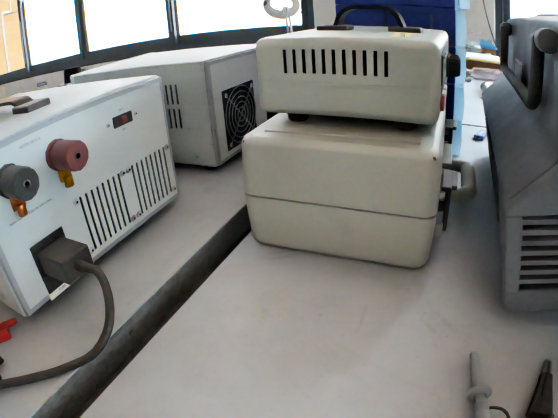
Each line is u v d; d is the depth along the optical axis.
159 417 0.199
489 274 0.290
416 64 0.262
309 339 0.252
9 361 0.223
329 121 0.336
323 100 0.307
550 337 0.218
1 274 0.234
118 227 0.340
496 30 1.601
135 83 0.338
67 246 0.262
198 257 0.350
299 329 0.261
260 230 0.347
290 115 0.340
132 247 0.357
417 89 0.270
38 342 0.244
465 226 0.357
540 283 0.219
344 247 0.320
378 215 0.293
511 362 0.208
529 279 0.222
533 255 0.214
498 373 0.203
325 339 0.251
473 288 0.278
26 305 0.249
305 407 0.204
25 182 0.221
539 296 0.223
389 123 0.323
